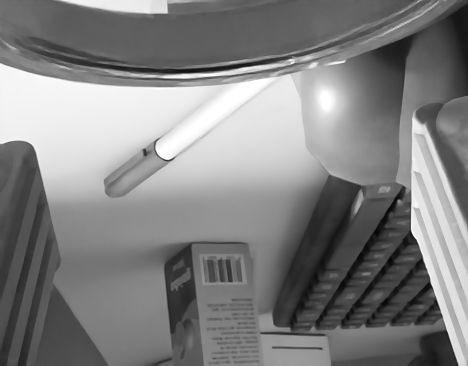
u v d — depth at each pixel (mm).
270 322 856
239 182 498
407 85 259
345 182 473
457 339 90
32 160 101
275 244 617
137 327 812
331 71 263
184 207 526
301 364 907
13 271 90
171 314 614
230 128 429
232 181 495
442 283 96
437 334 998
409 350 1100
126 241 574
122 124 412
